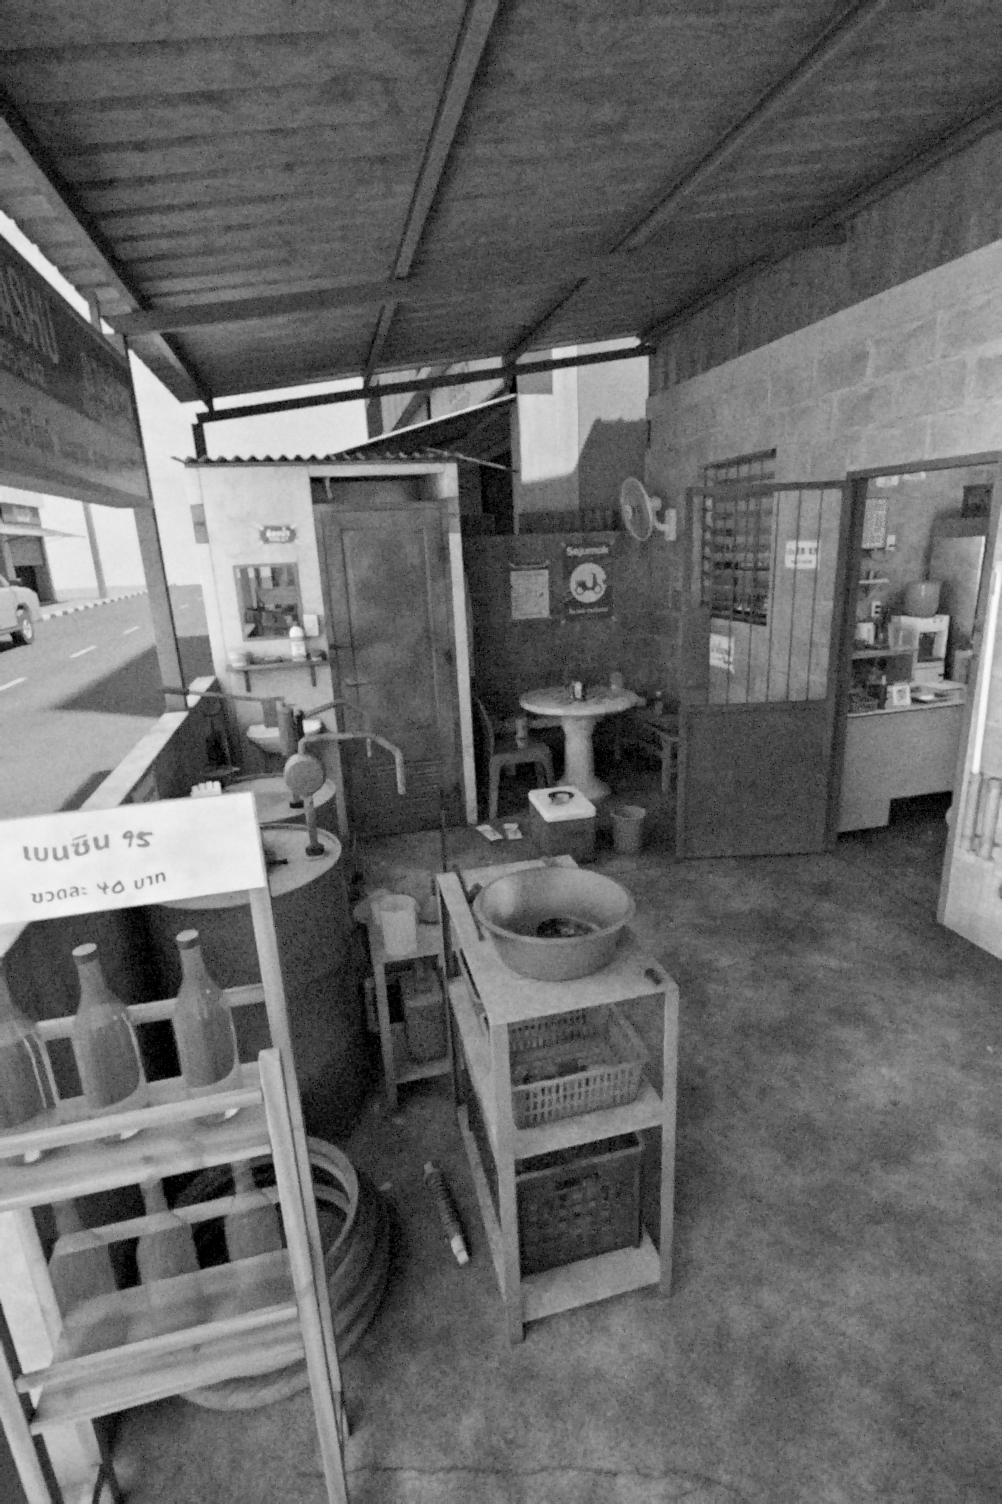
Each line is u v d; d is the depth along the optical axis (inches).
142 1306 50.41
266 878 45.06
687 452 199.06
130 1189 70.92
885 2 68.98
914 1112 89.22
